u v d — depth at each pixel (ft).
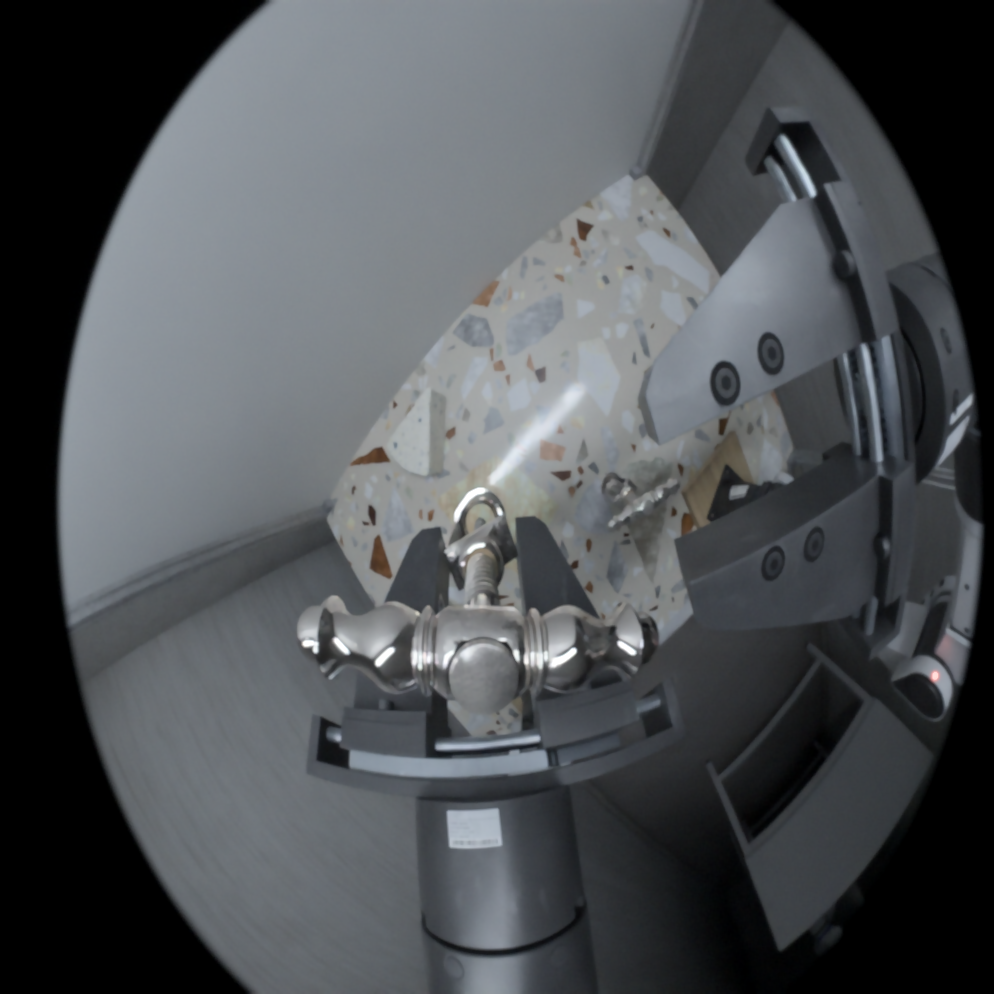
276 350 0.580
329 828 1.257
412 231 0.704
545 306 1.317
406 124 0.379
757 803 5.245
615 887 3.150
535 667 0.173
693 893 4.622
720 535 0.218
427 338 1.291
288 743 1.416
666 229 1.169
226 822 0.549
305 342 0.672
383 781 0.211
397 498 1.529
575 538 1.466
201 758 0.634
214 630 1.230
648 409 0.185
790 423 3.473
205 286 0.245
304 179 0.306
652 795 5.261
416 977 0.712
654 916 2.950
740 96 0.889
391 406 1.460
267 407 0.680
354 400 1.152
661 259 1.206
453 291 1.149
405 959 0.806
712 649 4.570
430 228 0.749
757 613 0.174
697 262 1.177
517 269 1.299
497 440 1.435
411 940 0.987
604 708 0.250
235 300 0.349
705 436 1.322
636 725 4.943
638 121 0.741
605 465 1.401
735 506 1.111
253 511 0.907
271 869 0.625
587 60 0.396
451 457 1.468
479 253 1.054
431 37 0.206
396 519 1.547
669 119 1.195
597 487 1.420
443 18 0.173
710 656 4.594
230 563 1.366
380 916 1.001
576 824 3.866
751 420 1.270
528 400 1.394
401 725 0.236
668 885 4.205
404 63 0.234
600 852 3.699
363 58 0.171
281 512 1.147
